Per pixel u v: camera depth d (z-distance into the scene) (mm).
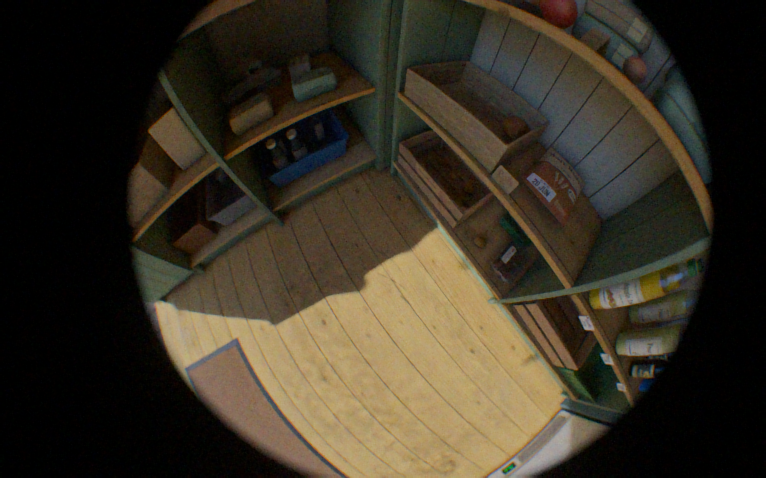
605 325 318
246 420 304
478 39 539
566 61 361
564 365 484
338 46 683
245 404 356
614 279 253
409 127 786
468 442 448
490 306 791
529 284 605
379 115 709
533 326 582
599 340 309
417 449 420
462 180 915
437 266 852
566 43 169
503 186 458
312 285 728
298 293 699
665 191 233
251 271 688
